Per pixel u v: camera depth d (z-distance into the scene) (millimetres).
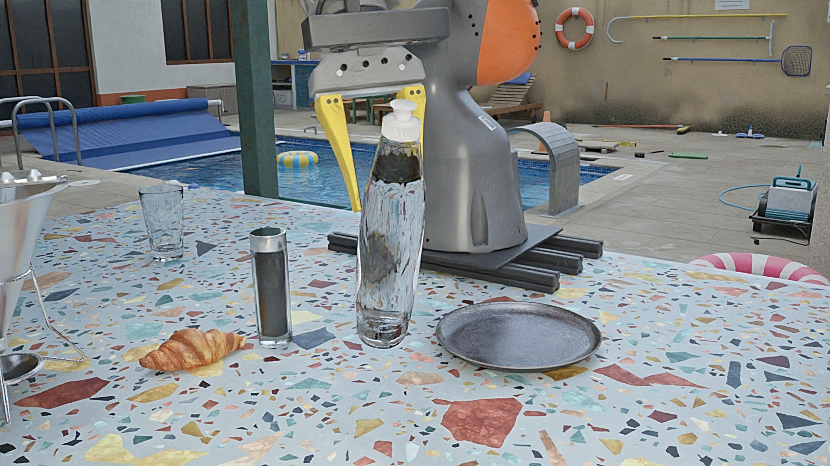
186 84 12037
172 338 840
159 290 1106
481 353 851
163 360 813
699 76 9136
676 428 693
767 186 5756
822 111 8371
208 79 12405
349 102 10597
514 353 850
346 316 994
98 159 8229
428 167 1187
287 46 13429
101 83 10736
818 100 8370
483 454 655
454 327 926
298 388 786
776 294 1057
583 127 9852
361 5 609
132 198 5544
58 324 971
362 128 9967
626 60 9662
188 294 1087
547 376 808
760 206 4330
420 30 580
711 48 8968
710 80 9066
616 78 9804
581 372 816
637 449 658
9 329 954
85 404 751
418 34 579
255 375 818
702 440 671
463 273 1153
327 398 763
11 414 729
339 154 616
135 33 11083
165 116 9699
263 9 1778
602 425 702
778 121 8691
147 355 817
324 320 980
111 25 10721
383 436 688
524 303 985
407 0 11572
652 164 6833
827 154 3271
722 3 8760
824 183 3306
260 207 1668
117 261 1258
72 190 5895
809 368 814
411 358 859
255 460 648
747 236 4274
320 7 596
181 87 11963
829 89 3183
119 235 1433
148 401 758
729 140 8480
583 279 1137
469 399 758
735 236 4277
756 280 1121
